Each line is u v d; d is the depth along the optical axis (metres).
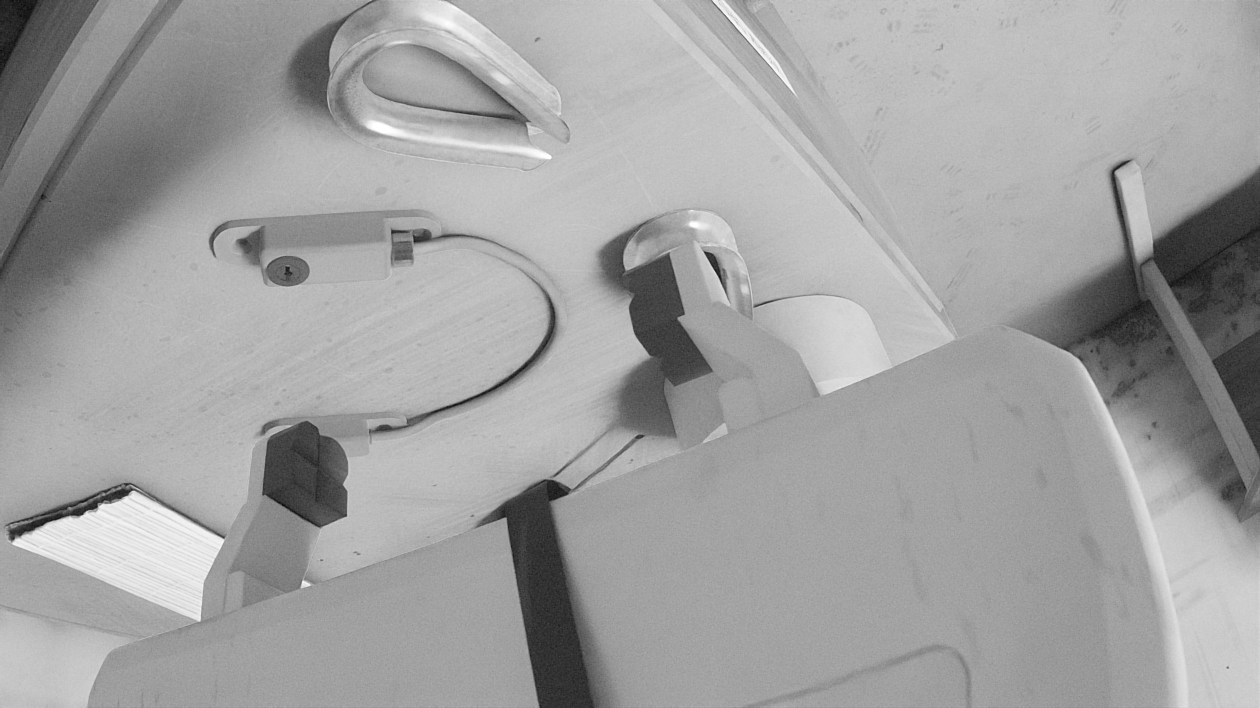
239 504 0.424
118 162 0.226
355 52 0.203
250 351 0.321
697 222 0.318
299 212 0.267
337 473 0.181
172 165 0.234
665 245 0.317
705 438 0.375
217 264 0.276
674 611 0.105
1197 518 1.911
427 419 0.388
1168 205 1.778
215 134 0.230
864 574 0.097
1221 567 1.823
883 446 0.105
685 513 0.112
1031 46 1.254
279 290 0.296
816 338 0.369
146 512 0.387
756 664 0.097
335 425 0.371
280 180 0.253
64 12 0.271
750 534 0.106
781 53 0.452
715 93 0.269
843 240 0.354
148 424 0.343
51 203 0.228
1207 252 2.045
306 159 0.250
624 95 0.262
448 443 0.419
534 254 0.316
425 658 0.117
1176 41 1.292
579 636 0.109
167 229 0.255
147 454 0.363
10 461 0.337
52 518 0.386
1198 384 1.842
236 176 0.246
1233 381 1.783
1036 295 1.987
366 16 0.211
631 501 0.117
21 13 0.753
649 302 0.148
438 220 0.287
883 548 0.098
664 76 0.259
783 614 0.099
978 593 0.089
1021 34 1.227
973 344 0.107
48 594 0.475
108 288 0.268
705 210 0.317
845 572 0.098
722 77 0.267
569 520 0.119
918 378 0.108
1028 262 1.841
